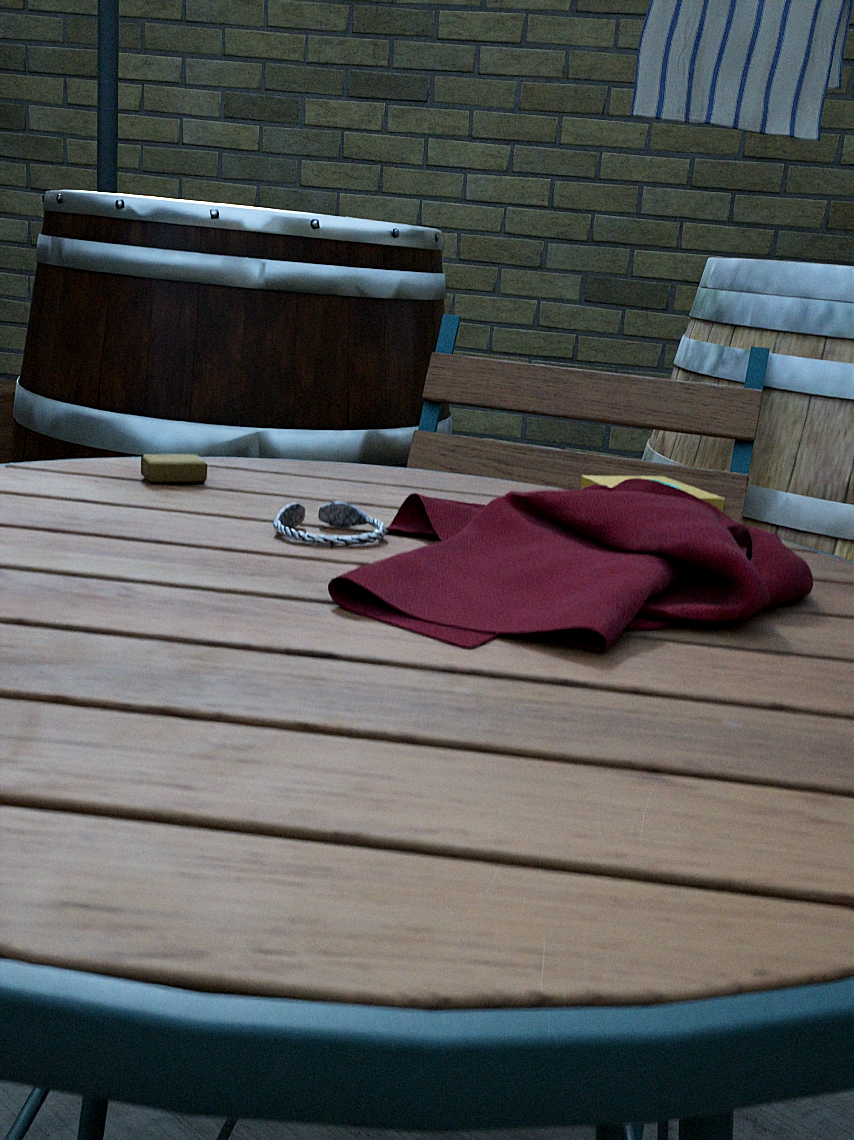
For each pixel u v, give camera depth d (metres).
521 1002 0.302
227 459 0.979
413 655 0.547
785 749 0.478
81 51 3.078
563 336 2.992
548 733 0.471
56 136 3.154
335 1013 0.291
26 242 3.247
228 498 0.835
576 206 2.907
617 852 0.380
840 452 1.337
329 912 0.331
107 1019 0.286
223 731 0.444
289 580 0.648
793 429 1.369
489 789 0.416
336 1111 0.289
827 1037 0.313
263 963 0.305
